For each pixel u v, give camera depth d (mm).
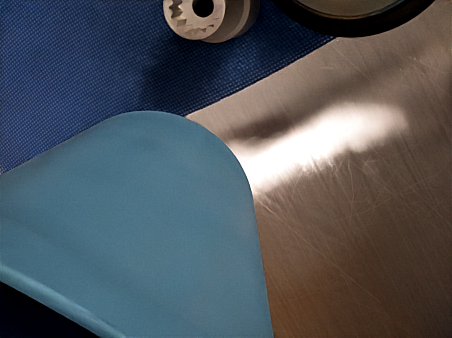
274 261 307
